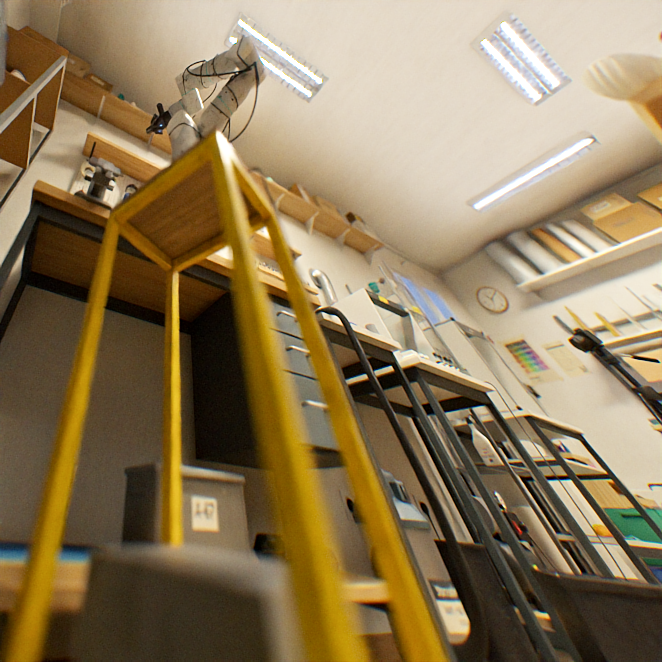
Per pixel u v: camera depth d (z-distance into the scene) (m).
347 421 0.374
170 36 2.334
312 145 2.929
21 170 1.550
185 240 0.788
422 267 3.760
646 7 2.028
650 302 2.564
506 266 3.449
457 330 2.000
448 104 2.568
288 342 1.001
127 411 1.055
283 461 0.203
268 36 2.288
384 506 0.323
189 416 1.153
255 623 0.200
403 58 2.340
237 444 0.846
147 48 2.406
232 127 2.848
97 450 0.939
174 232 0.769
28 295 1.147
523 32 2.112
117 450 0.965
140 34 2.338
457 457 1.764
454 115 2.632
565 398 2.907
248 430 0.823
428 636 0.257
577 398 2.844
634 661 0.638
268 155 3.042
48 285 1.153
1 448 0.832
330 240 3.045
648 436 2.471
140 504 0.681
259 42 2.321
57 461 0.372
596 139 2.629
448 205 3.354
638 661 0.636
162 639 0.232
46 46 1.643
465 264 3.964
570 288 3.088
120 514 0.867
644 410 2.521
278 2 2.137
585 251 2.974
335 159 3.025
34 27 1.944
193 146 0.592
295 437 0.212
